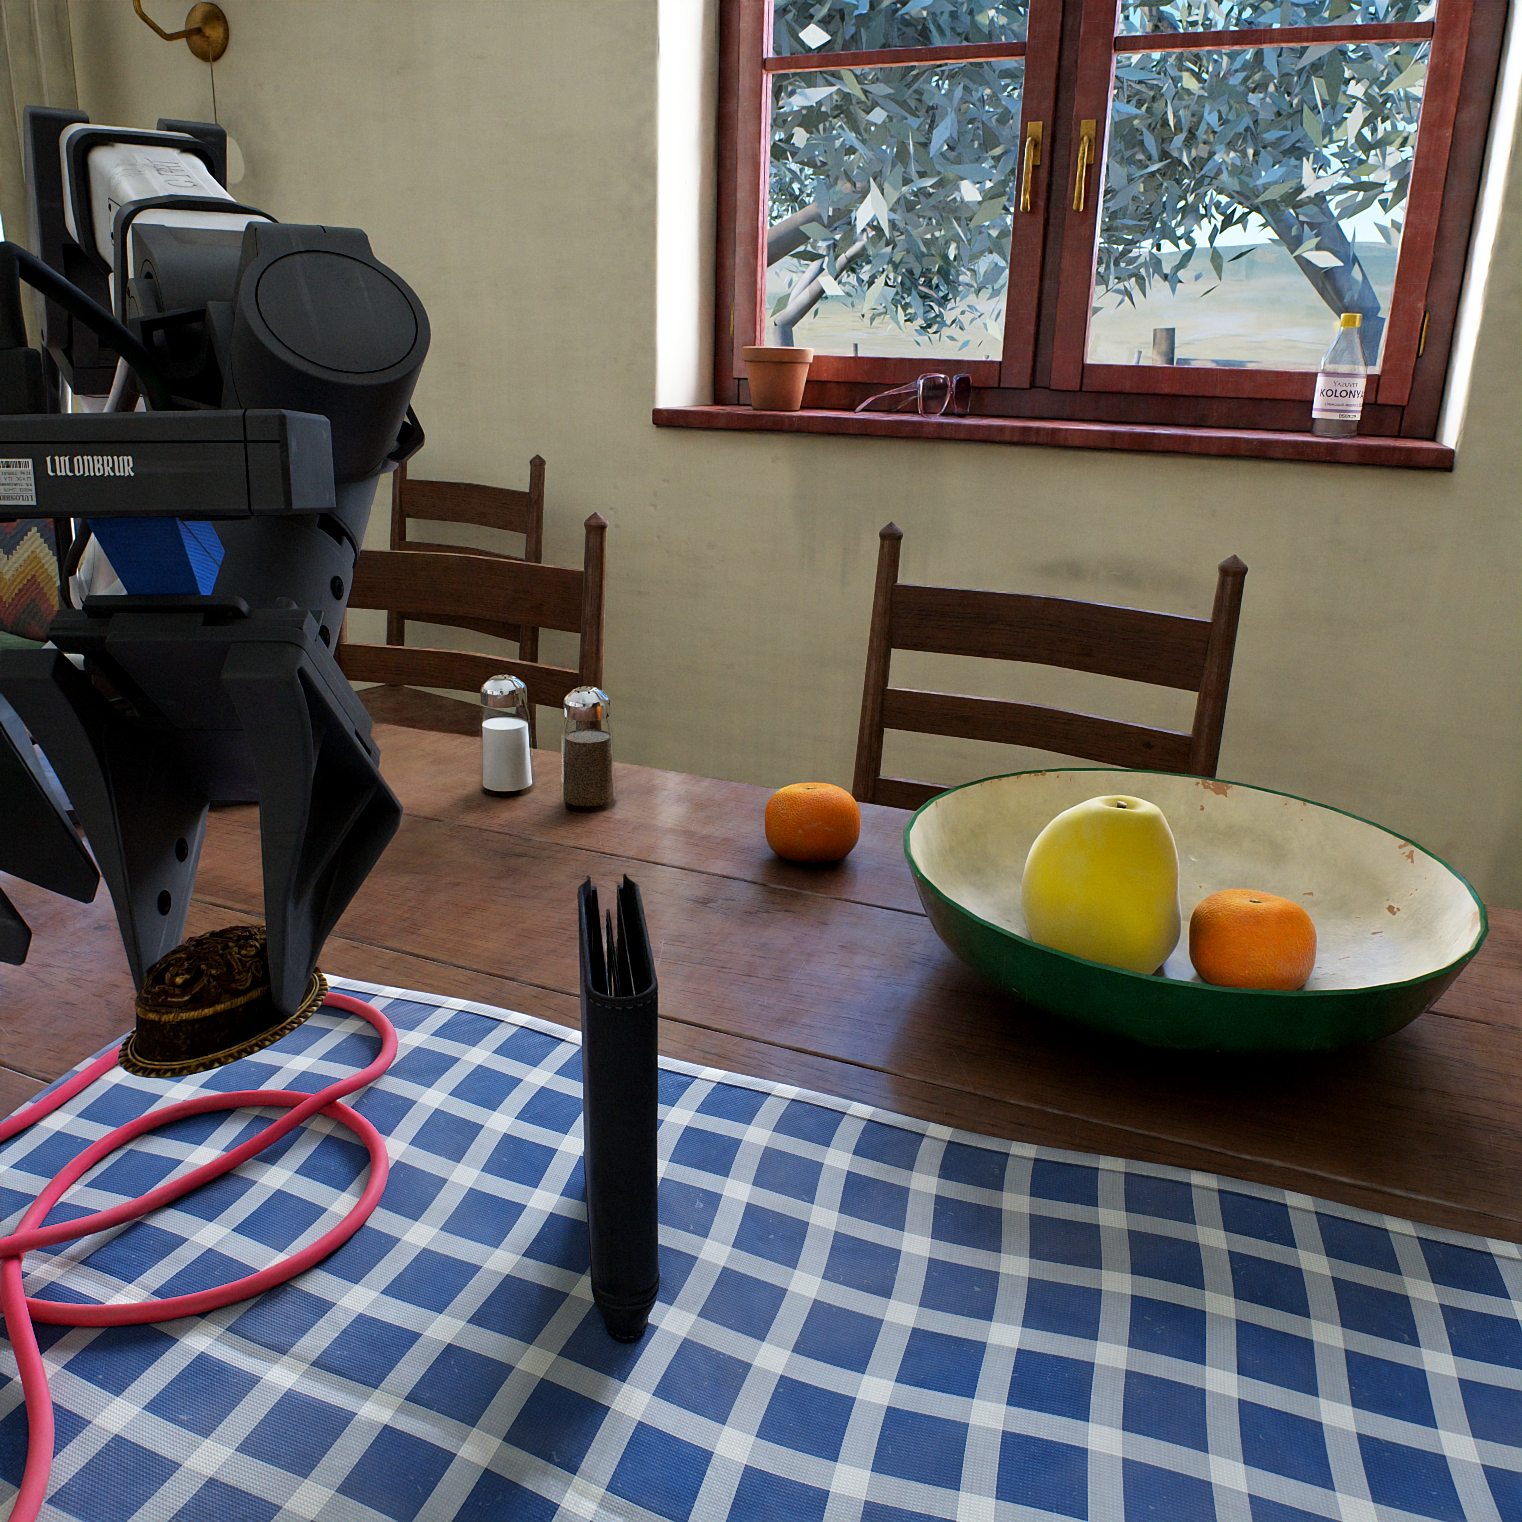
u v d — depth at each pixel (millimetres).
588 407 2092
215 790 430
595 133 1949
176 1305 401
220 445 301
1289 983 604
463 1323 406
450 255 2112
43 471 306
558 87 1951
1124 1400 382
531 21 1937
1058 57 1836
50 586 2522
